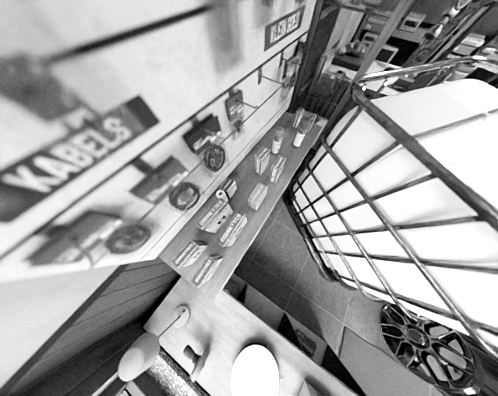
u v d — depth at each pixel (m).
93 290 0.348
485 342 0.358
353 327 1.109
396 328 1.015
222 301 0.694
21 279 0.218
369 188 0.536
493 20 1.270
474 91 0.539
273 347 0.630
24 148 0.145
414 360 0.842
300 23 0.470
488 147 0.402
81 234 0.214
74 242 0.201
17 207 0.161
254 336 0.643
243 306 0.691
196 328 0.646
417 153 0.352
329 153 0.637
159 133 0.257
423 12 1.413
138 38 0.173
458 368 0.698
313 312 1.139
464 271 0.363
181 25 0.202
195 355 0.566
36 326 0.275
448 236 0.373
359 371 1.000
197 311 0.673
